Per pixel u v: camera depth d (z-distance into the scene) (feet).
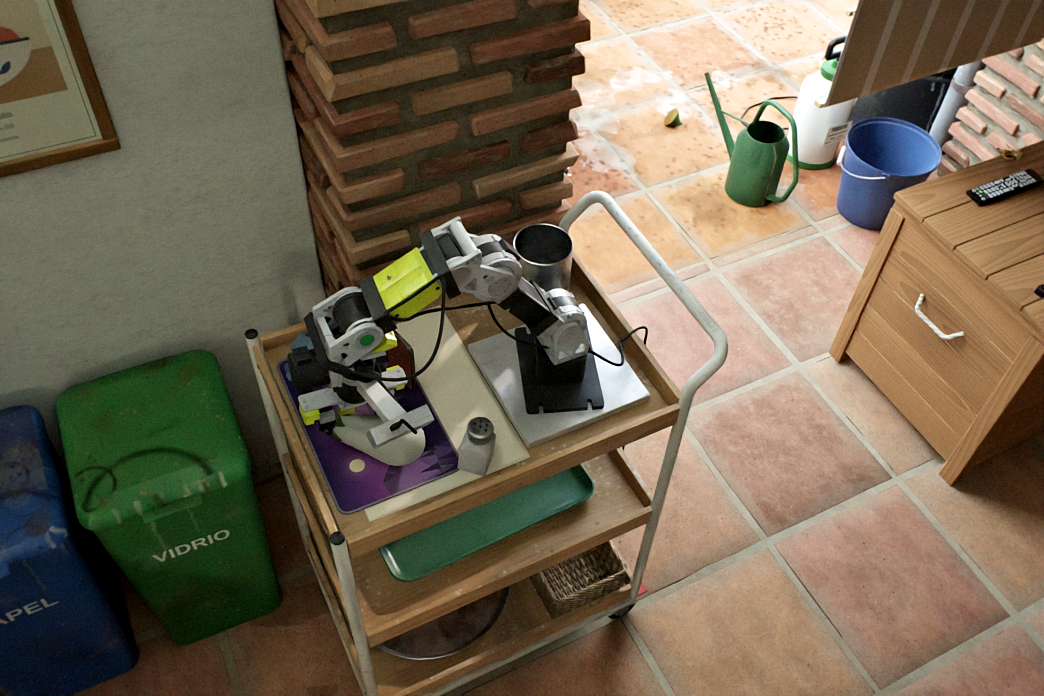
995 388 7.272
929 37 7.721
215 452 5.579
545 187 5.742
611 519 5.921
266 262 6.140
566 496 6.000
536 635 6.445
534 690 6.798
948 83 10.353
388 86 4.669
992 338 7.137
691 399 5.024
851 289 9.551
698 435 8.306
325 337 4.247
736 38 12.468
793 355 8.957
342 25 4.377
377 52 4.564
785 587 7.401
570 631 6.660
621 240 9.874
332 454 4.890
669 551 7.562
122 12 4.609
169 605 6.368
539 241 5.547
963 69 9.711
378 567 5.644
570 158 5.608
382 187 5.088
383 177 5.070
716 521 7.757
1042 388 7.373
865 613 7.288
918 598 7.389
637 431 5.029
